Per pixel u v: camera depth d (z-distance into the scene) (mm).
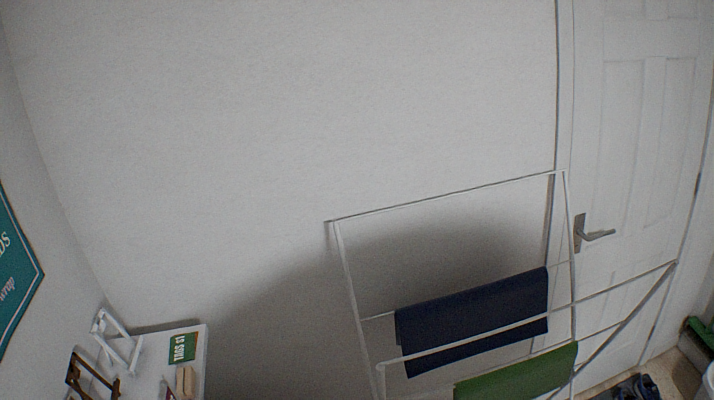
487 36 923
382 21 869
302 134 954
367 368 1060
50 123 809
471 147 1050
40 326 703
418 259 1178
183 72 836
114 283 1032
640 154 1179
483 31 916
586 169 1158
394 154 1020
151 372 856
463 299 1056
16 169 722
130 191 930
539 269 1081
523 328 1125
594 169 1165
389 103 959
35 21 695
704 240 1486
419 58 922
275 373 1288
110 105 829
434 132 1012
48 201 842
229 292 1112
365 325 1257
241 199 997
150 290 1064
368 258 1144
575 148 1116
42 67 747
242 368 1254
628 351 1728
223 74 857
